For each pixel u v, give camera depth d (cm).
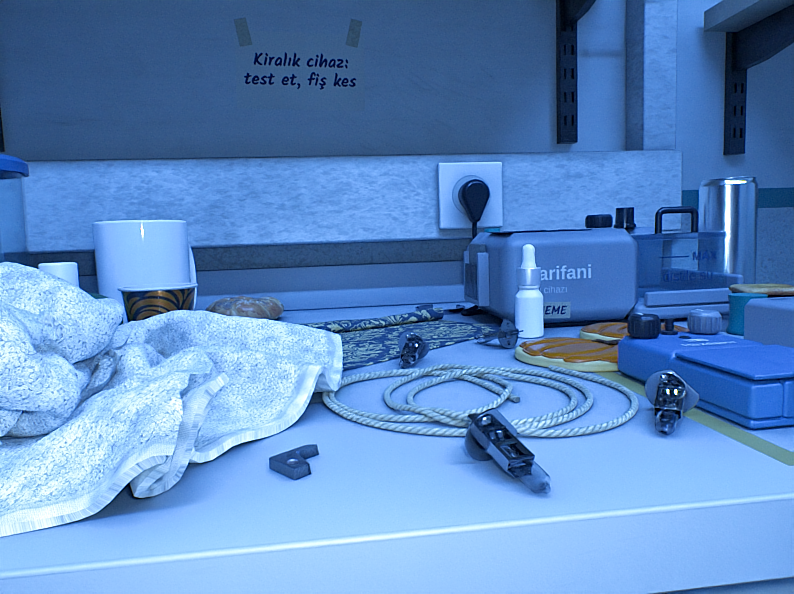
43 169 66.5
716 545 19.3
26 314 27.0
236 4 73.8
